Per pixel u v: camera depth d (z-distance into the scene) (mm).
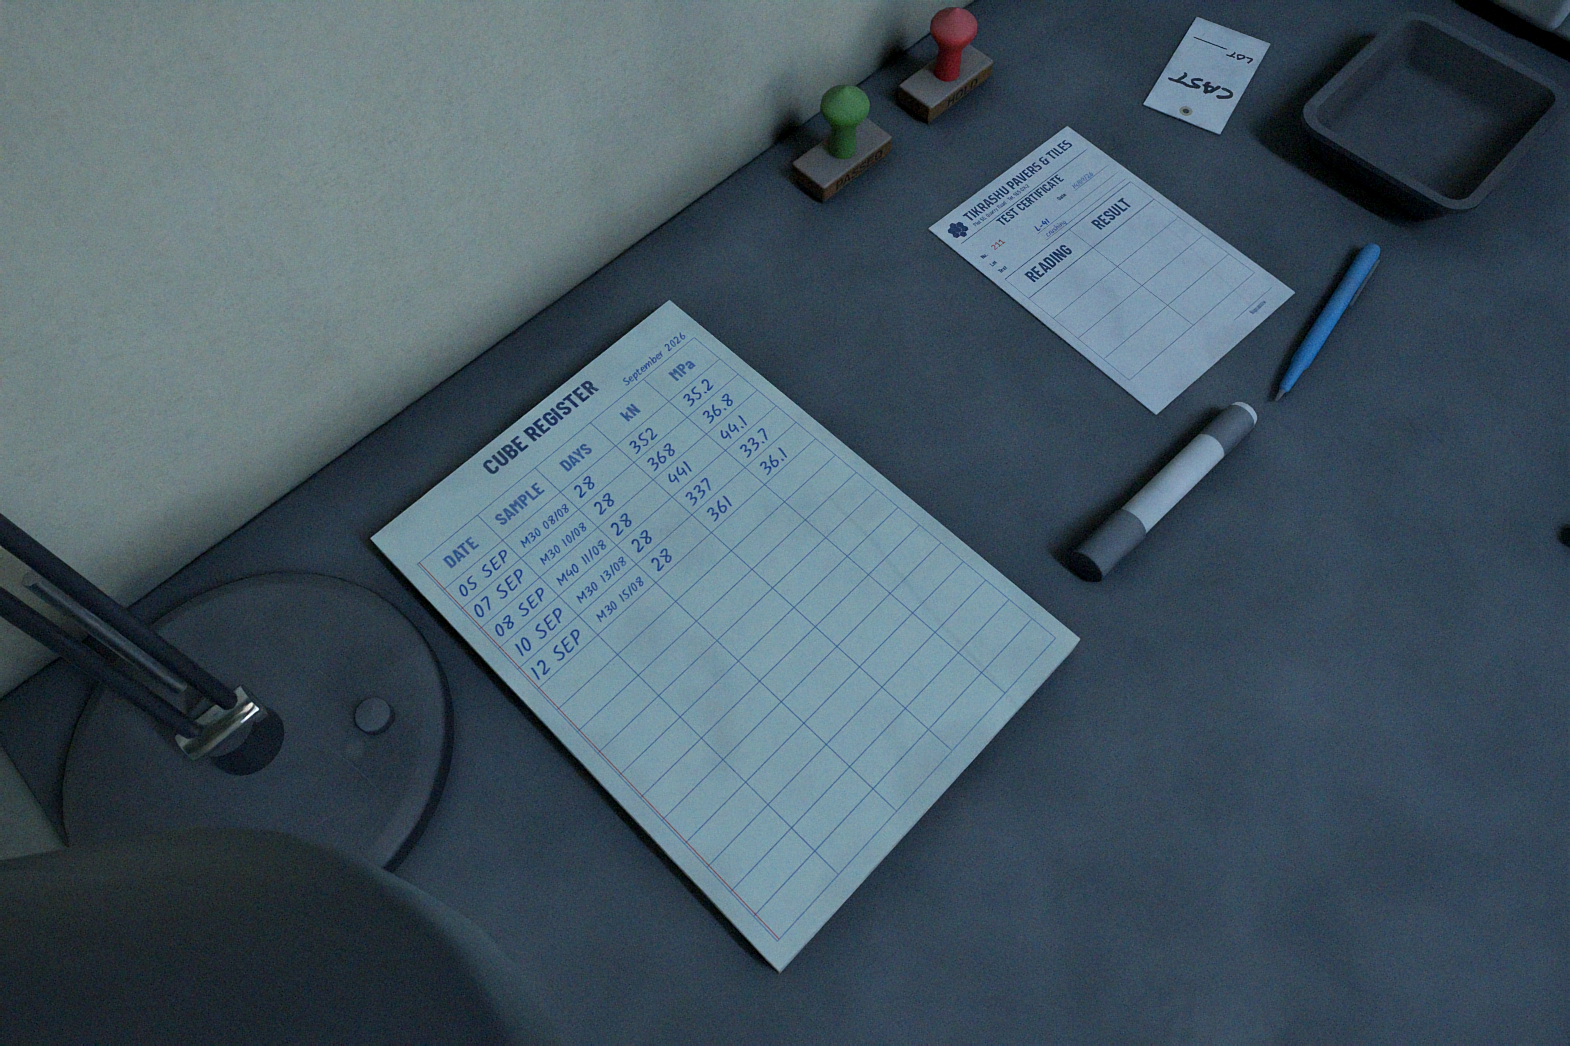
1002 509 554
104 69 362
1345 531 547
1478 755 497
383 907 140
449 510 539
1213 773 494
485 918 470
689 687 498
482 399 586
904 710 492
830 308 610
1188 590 534
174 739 485
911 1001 454
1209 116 669
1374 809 487
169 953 115
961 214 637
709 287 617
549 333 605
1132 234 630
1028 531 548
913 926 467
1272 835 482
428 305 547
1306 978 456
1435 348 594
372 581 540
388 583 539
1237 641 522
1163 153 658
